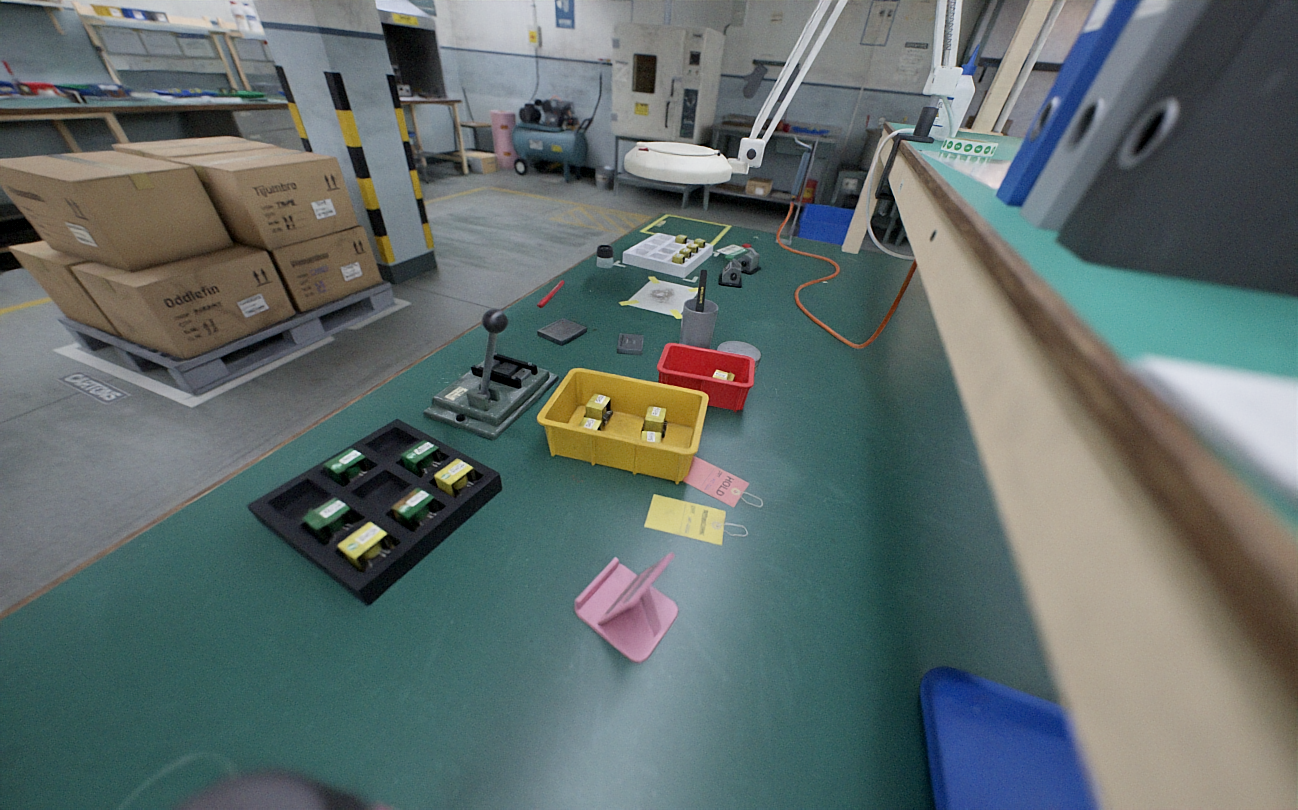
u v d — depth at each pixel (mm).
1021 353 185
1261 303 195
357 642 378
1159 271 216
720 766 330
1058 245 250
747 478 572
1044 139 311
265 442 1567
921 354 888
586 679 370
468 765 319
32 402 1633
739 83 4585
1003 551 511
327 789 133
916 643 416
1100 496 123
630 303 962
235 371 1843
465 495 478
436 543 454
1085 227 231
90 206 1443
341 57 2050
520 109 5058
